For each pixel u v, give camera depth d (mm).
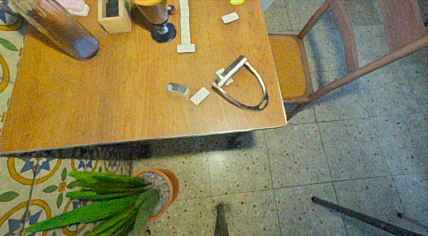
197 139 1165
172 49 496
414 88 1326
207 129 433
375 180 1125
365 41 1439
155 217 824
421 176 1142
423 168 1157
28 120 426
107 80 463
